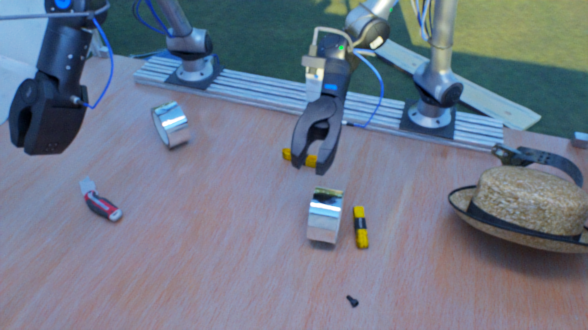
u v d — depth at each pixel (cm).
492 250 83.0
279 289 77.3
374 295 76.3
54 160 103.0
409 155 103.2
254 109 117.4
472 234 85.9
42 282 78.8
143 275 79.7
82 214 90.6
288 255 82.6
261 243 84.7
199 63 119.9
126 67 134.2
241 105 118.8
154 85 125.6
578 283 77.6
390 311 74.0
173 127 99.5
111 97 122.2
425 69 100.2
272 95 117.0
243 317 73.5
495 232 72.4
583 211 72.6
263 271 80.1
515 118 241.6
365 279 78.7
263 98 116.0
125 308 74.9
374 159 102.3
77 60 66.2
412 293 76.5
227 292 77.0
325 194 79.9
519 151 86.5
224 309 74.6
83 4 62.4
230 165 101.2
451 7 84.6
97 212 89.8
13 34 113.0
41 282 78.8
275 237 85.8
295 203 92.3
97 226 88.2
